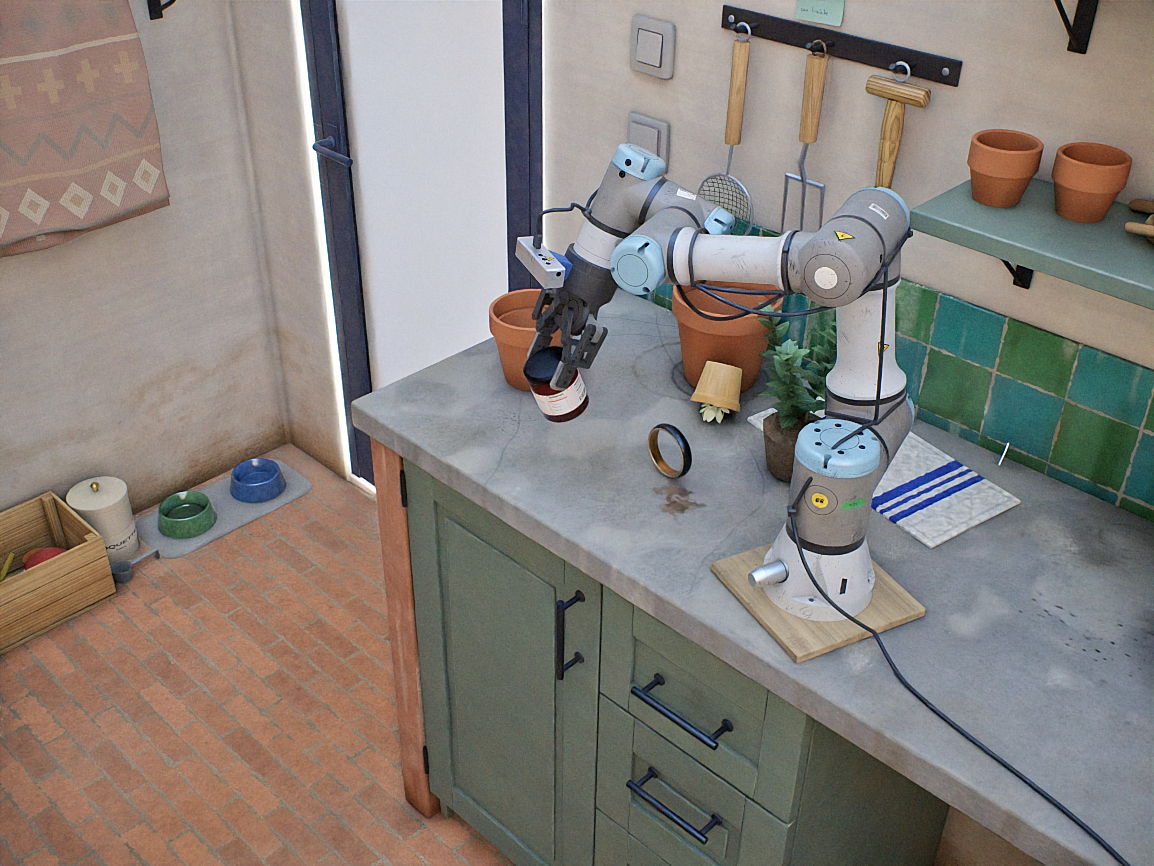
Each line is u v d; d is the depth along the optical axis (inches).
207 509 114.52
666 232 51.59
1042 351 61.75
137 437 113.90
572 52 77.16
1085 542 59.72
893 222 50.31
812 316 71.38
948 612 55.28
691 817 63.64
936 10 59.00
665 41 71.04
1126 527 60.78
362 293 108.00
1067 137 56.91
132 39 91.44
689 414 69.02
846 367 53.82
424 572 73.57
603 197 56.06
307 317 114.77
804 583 53.56
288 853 84.96
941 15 58.92
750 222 70.00
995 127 59.21
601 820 70.22
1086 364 60.33
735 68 66.42
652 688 60.12
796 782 56.31
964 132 60.46
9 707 96.04
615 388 71.29
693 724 60.32
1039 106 57.27
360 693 97.84
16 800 88.46
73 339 105.17
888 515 61.04
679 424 68.13
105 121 92.57
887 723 49.57
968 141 60.50
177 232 108.42
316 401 120.12
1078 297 59.63
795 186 69.01
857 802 64.37
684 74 71.49
